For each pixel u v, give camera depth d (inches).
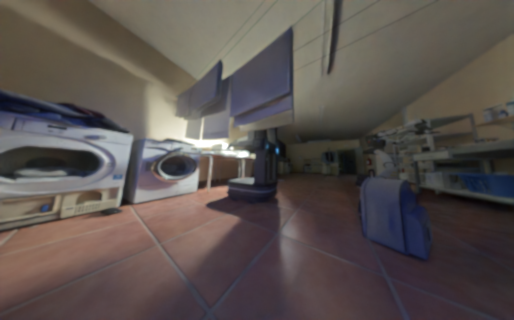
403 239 19.18
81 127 30.57
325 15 46.84
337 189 77.98
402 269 16.56
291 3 44.62
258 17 49.03
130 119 54.43
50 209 27.26
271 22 50.63
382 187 22.83
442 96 82.70
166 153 47.20
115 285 13.51
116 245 20.08
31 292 12.59
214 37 57.07
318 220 31.38
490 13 46.17
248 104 33.46
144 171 42.26
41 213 26.26
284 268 16.28
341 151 307.55
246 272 15.56
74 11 42.36
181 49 63.38
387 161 76.58
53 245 19.75
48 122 26.68
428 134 73.72
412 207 22.18
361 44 58.76
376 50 61.56
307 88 92.33
